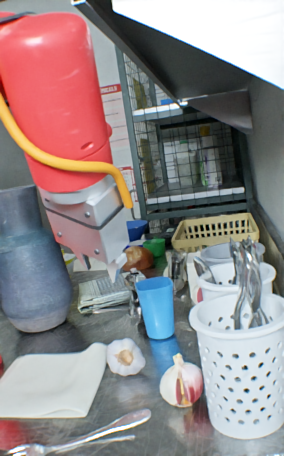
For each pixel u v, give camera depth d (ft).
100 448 1.391
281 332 1.272
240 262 1.387
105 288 3.148
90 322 2.633
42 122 0.924
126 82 5.082
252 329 1.219
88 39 0.882
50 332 2.554
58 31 0.812
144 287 2.330
